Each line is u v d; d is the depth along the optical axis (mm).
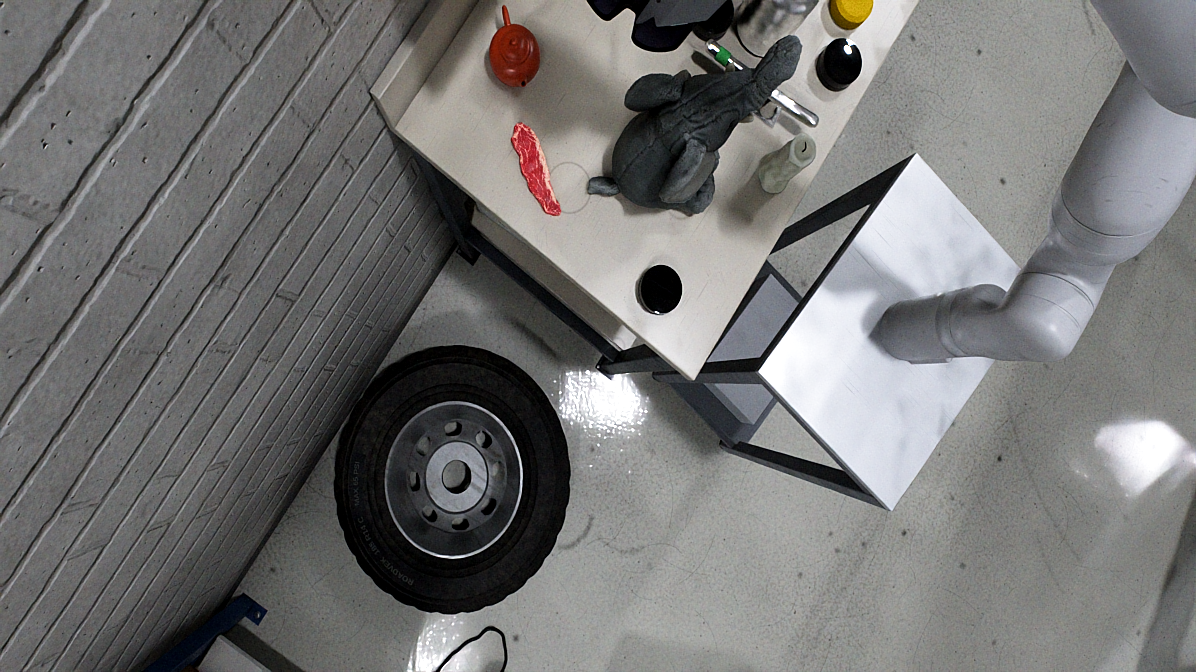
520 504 1679
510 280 1860
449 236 1740
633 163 894
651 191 910
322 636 1775
